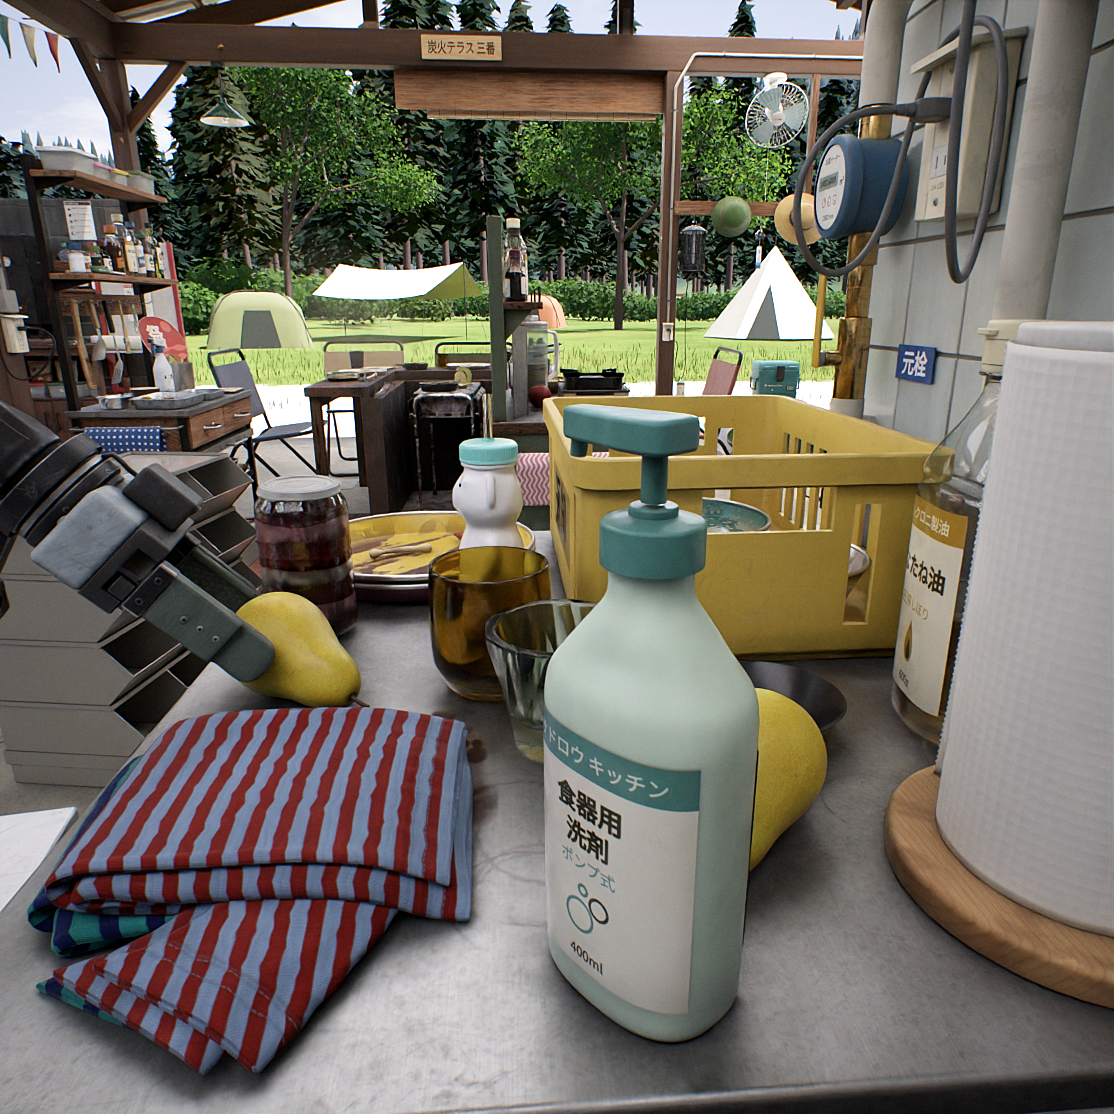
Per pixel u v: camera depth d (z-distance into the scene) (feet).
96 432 9.460
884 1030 0.915
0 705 6.037
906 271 2.511
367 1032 0.913
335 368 17.936
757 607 1.784
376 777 1.207
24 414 1.460
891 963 1.007
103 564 1.415
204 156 142.820
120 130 17.090
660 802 0.793
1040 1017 0.931
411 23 156.740
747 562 1.749
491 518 1.816
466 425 15.709
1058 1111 0.823
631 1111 0.832
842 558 1.768
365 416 12.597
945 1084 0.857
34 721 6.065
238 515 7.639
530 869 1.175
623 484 1.649
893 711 1.630
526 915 1.087
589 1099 0.836
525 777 1.404
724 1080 0.856
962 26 1.383
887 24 2.337
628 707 0.793
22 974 0.993
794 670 1.640
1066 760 0.950
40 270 17.844
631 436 0.775
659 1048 0.893
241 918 0.998
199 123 138.178
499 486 1.809
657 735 0.777
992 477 1.012
